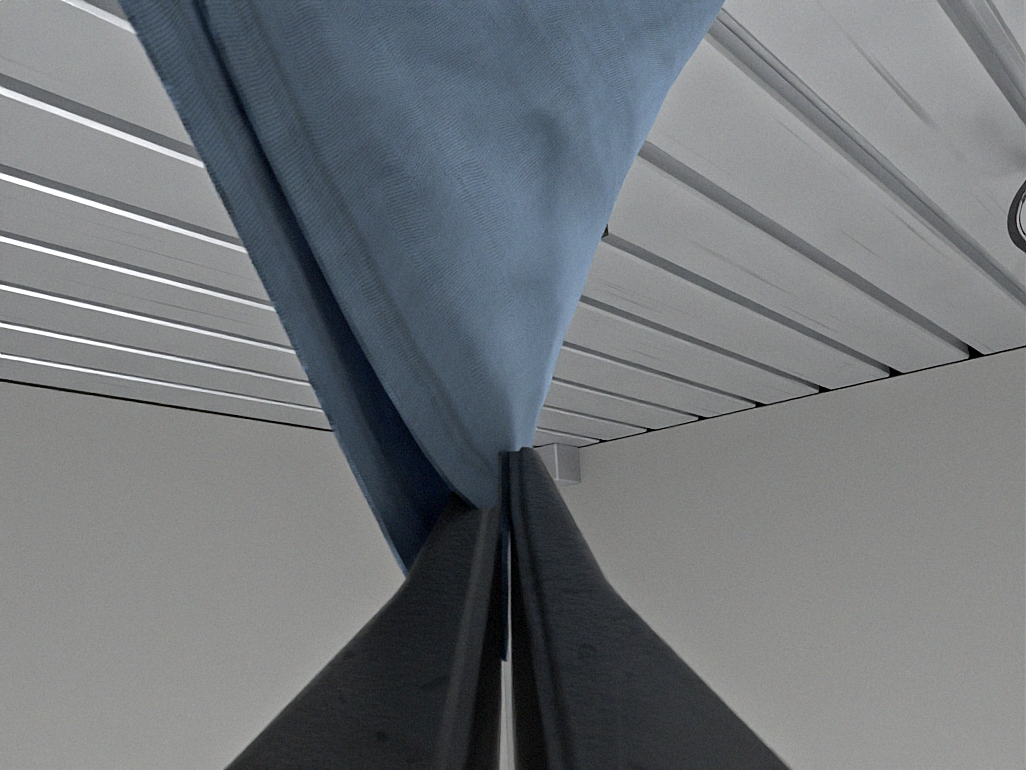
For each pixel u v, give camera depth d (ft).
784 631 2.133
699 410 2.302
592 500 2.634
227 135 0.204
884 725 1.931
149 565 1.903
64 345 1.584
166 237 1.181
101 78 0.845
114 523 1.870
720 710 0.167
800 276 1.421
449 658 0.184
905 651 1.927
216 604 1.994
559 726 0.166
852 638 2.014
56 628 1.738
